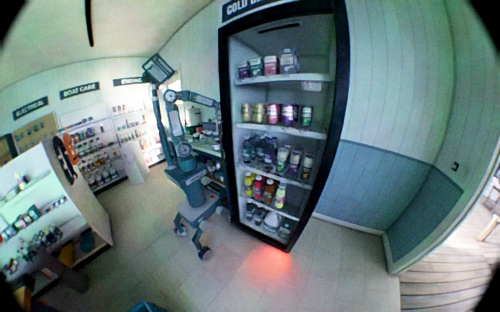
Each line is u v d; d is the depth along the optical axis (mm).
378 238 781
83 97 942
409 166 510
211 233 1142
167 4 624
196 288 613
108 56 1037
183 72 1586
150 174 2196
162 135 721
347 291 460
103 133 1383
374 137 669
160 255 816
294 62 421
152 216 1245
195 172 796
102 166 1459
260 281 703
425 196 366
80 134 969
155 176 2134
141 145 2184
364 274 525
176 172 788
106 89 1331
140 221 1131
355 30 409
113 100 1552
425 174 400
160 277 621
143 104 2011
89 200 686
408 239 395
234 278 728
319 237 1023
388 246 604
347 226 1052
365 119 672
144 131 2221
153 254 804
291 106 519
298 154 609
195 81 1515
